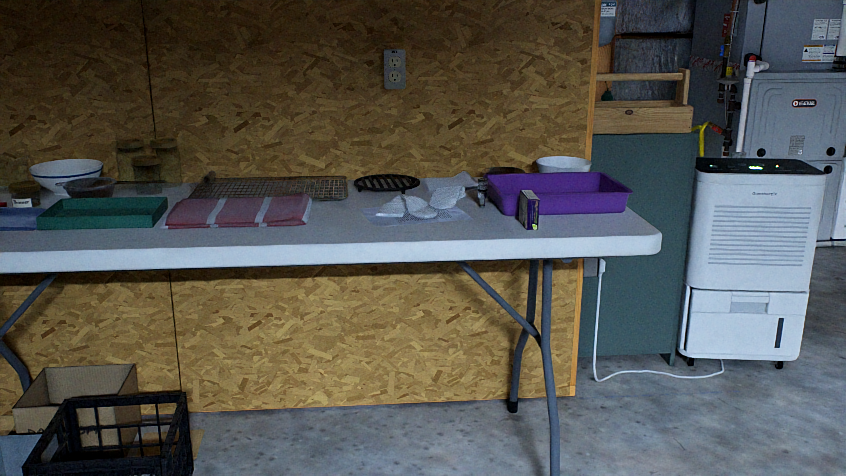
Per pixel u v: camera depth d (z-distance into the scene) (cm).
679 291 263.2
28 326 226.6
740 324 259.2
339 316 234.2
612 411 241.8
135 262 159.9
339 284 231.1
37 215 181.2
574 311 240.6
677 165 249.8
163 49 207.0
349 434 229.1
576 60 217.5
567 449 221.5
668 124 247.0
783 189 245.0
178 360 242.1
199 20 205.6
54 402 229.9
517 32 213.8
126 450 217.5
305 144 217.8
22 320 225.9
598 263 239.6
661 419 237.2
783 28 383.2
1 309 224.4
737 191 246.3
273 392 239.8
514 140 222.7
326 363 238.4
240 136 215.6
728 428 232.2
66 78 207.0
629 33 451.0
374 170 221.8
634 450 221.0
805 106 380.5
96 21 203.5
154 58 207.5
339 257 163.4
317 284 230.5
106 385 230.1
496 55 215.1
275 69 211.1
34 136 210.8
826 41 387.0
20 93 207.1
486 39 213.6
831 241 400.4
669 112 245.8
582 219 180.8
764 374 265.5
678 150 248.3
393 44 211.8
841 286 346.3
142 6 210.5
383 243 163.7
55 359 230.3
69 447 203.3
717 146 413.0
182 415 204.6
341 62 212.0
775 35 383.8
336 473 210.3
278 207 183.4
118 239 165.8
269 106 213.9
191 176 217.7
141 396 203.1
